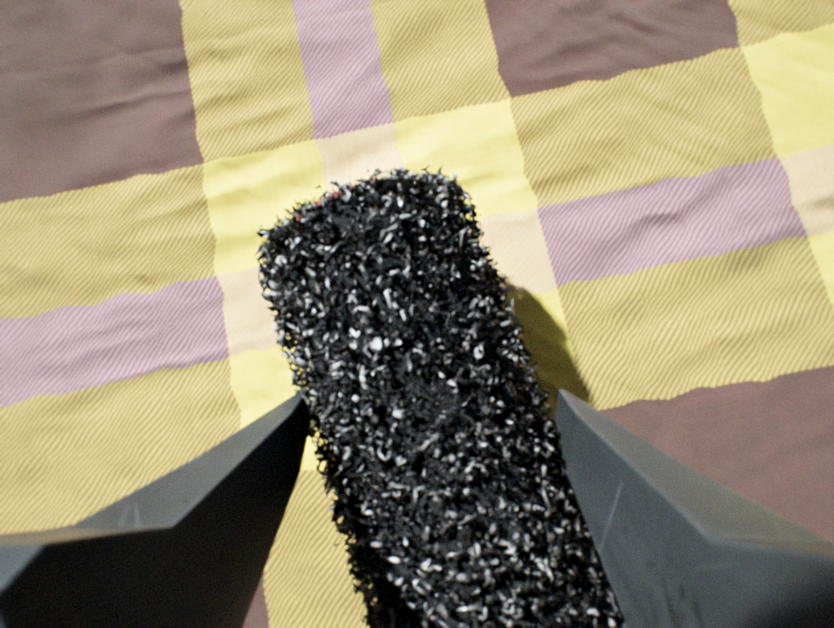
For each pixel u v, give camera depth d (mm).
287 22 196
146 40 197
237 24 197
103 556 58
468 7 195
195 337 179
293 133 190
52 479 173
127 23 199
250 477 92
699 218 179
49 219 188
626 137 185
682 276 176
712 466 166
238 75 194
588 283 177
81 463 174
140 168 190
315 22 196
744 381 170
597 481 98
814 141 182
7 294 184
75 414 176
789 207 179
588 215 181
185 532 73
